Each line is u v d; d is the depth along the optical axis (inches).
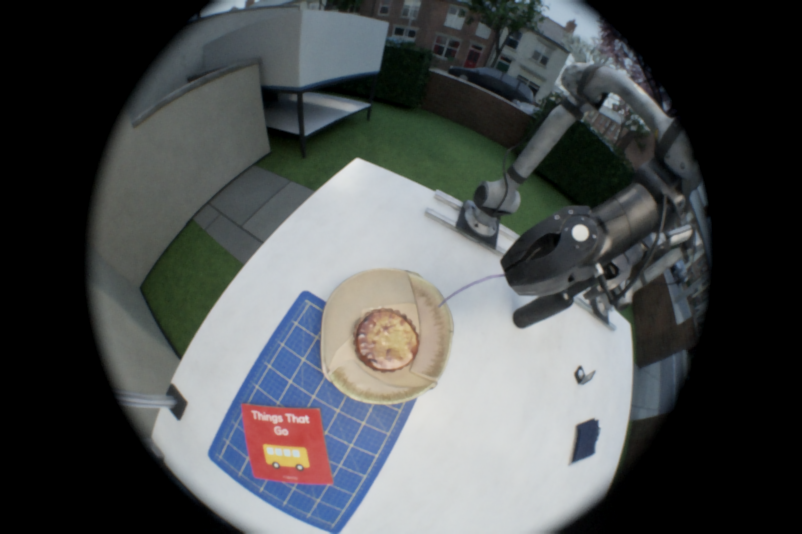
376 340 13.50
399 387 11.91
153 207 28.54
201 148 37.57
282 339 13.14
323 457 8.85
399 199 23.18
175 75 29.12
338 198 21.47
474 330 16.72
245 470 6.71
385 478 9.19
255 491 5.84
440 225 22.33
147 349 16.68
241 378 10.77
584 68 5.40
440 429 11.91
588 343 18.09
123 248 20.52
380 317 14.38
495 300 18.74
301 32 29.41
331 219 19.81
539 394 14.16
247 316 13.30
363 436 10.77
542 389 14.46
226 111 38.52
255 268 15.47
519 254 8.15
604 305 19.50
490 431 12.07
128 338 12.47
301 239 17.95
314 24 30.01
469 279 19.40
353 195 22.12
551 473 9.16
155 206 29.16
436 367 12.59
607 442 10.12
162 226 33.84
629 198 4.79
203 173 42.87
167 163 28.27
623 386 14.97
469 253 21.11
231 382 10.32
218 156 45.46
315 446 9.17
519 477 9.38
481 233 21.10
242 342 12.17
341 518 6.35
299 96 47.65
